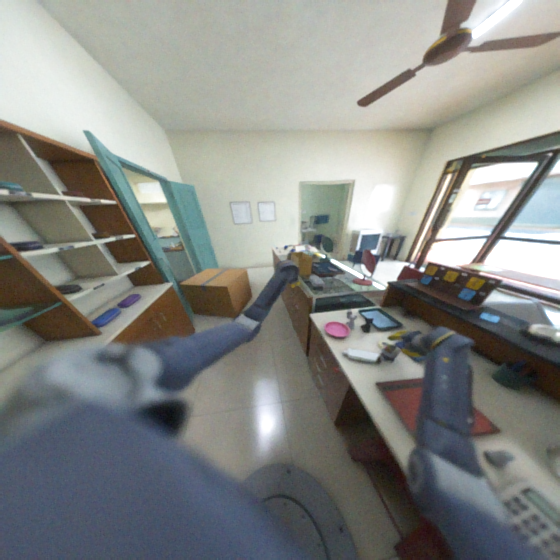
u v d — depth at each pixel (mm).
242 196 3034
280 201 3164
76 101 1105
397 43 1312
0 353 627
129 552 53
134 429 85
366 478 769
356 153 2890
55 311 683
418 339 507
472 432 436
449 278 710
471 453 291
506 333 523
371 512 683
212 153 2640
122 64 1366
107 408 95
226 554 52
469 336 702
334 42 1278
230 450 885
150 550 53
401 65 1518
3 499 65
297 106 2027
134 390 142
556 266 3064
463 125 2426
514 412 484
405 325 861
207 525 57
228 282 1850
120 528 57
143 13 1037
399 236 3542
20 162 651
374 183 3201
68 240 826
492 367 619
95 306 1012
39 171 672
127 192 1255
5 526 59
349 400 743
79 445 79
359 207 3422
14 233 714
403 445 429
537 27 1247
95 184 958
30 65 875
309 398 1112
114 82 1505
